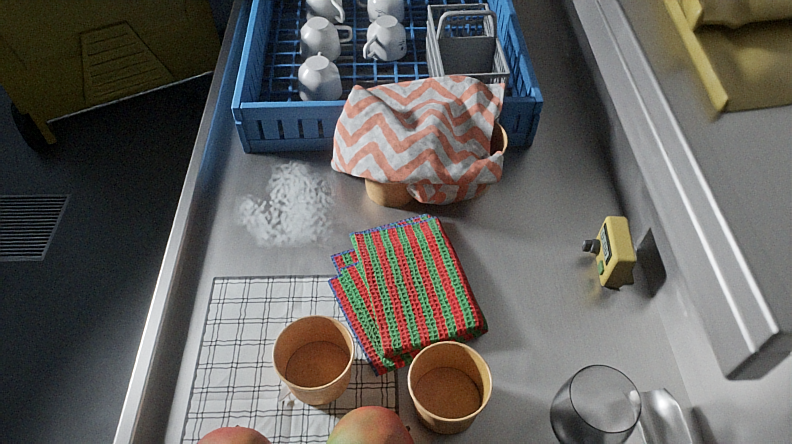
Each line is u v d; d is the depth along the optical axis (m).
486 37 0.992
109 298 1.833
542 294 0.813
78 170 2.176
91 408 1.612
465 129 0.896
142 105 2.413
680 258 0.201
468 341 0.766
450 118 0.883
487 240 0.871
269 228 0.878
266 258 0.844
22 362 1.694
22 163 2.194
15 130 2.307
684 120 0.203
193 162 0.933
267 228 0.879
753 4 0.224
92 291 1.848
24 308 1.806
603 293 0.816
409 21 1.225
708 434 0.680
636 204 0.863
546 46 1.184
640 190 0.849
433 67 1.028
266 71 1.119
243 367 0.738
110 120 2.352
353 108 0.854
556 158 0.983
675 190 0.203
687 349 0.724
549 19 1.246
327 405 0.708
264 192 0.924
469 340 0.767
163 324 0.757
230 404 0.707
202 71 2.328
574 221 0.897
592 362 0.750
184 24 2.128
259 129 1.016
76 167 2.186
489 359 0.751
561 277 0.832
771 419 0.568
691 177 0.193
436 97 0.915
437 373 0.723
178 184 2.140
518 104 0.924
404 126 0.836
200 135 0.972
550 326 0.782
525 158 0.981
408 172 0.823
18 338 1.742
